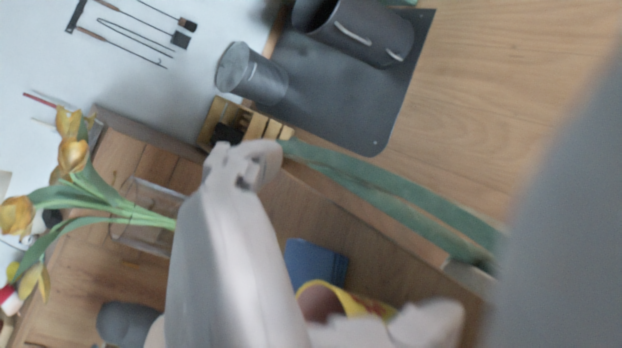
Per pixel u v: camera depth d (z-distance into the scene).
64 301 1.672
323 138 1.739
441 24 1.478
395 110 1.494
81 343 1.690
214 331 0.146
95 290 1.705
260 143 0.274
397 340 0.165
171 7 2.212
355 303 0.439
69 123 0.679
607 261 0.059
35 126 2.032
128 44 2.152
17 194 2.010
